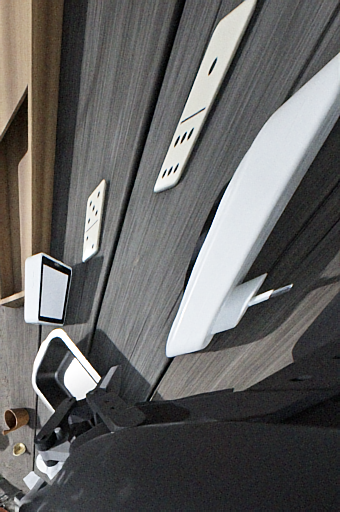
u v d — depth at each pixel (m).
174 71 0.218
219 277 0.181
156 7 0.220
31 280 0.288
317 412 0.052
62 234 0.310
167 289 0.246
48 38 0.256
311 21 0.183
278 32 0.189
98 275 0.291
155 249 0.244
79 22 0.253
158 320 0.260
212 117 0.208
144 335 0.275
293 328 0.206
